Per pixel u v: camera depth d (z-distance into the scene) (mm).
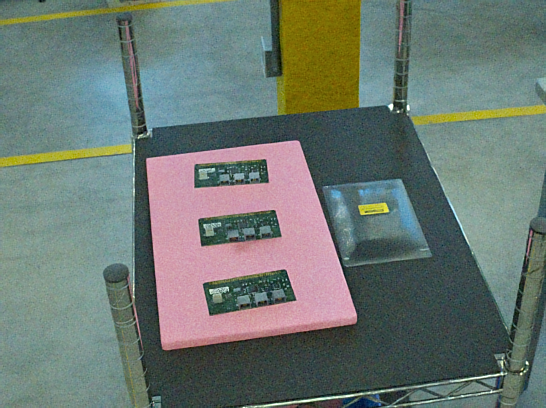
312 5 2223
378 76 3071
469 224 2409
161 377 1032
